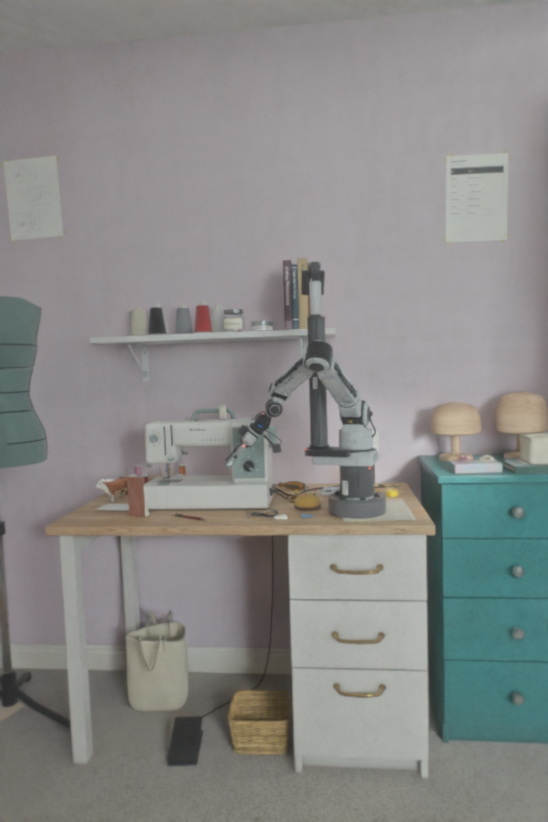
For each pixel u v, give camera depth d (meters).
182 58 1.987
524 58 1.875
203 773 1.607
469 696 1.664
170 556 2.139
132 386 2.101
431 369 1.986
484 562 1.628
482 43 1.884
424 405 1.998
